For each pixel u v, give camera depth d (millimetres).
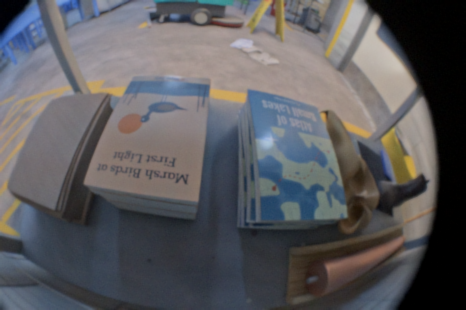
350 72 1018
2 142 617
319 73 1022
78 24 1675
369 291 212
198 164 213
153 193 195
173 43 1003
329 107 826
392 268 258
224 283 269
